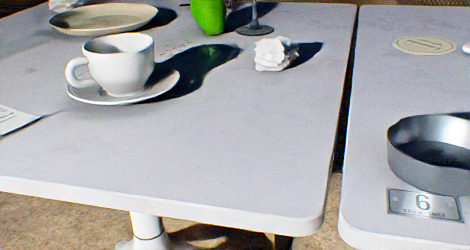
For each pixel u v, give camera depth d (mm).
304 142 467
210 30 801
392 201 375
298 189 396
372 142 462
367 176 409
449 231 341
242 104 555
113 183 415
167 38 814
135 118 532
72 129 513
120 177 423
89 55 540
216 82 621
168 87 565
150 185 410
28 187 428
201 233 1453
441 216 356
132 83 559
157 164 441
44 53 764
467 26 809
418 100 546
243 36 807
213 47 758
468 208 364
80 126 519
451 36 762
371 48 723
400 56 685
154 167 436
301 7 982
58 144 484
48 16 997
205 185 406
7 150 476
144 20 846
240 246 1394
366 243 347
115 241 1435
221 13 803
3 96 606
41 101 586
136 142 481
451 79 599
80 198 416
